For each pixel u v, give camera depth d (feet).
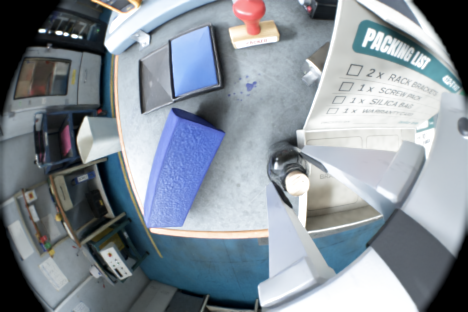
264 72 0.528
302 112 0.539
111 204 5.250
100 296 2.904
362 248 3.412
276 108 0.557
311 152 0.309
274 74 0.522
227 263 4.509
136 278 5.689
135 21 0.404
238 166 0.646
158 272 5.890
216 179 0.681
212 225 0.753
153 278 6.363
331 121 0.378
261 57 0.512
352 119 0.352
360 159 0.165
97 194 4.164
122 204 4.979
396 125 0.333
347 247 3.516
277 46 0.484
